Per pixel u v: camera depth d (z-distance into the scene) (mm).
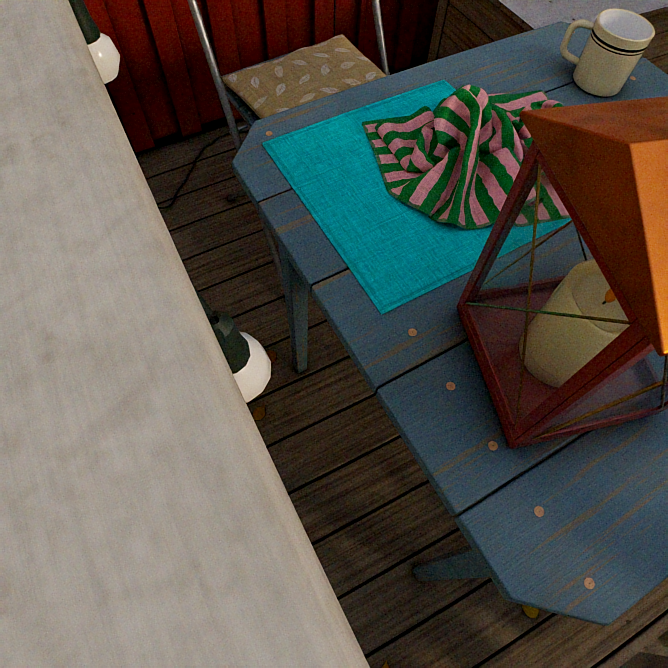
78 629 62
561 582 405
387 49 1768
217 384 80
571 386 334
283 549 68
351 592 1037
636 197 232
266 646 62
